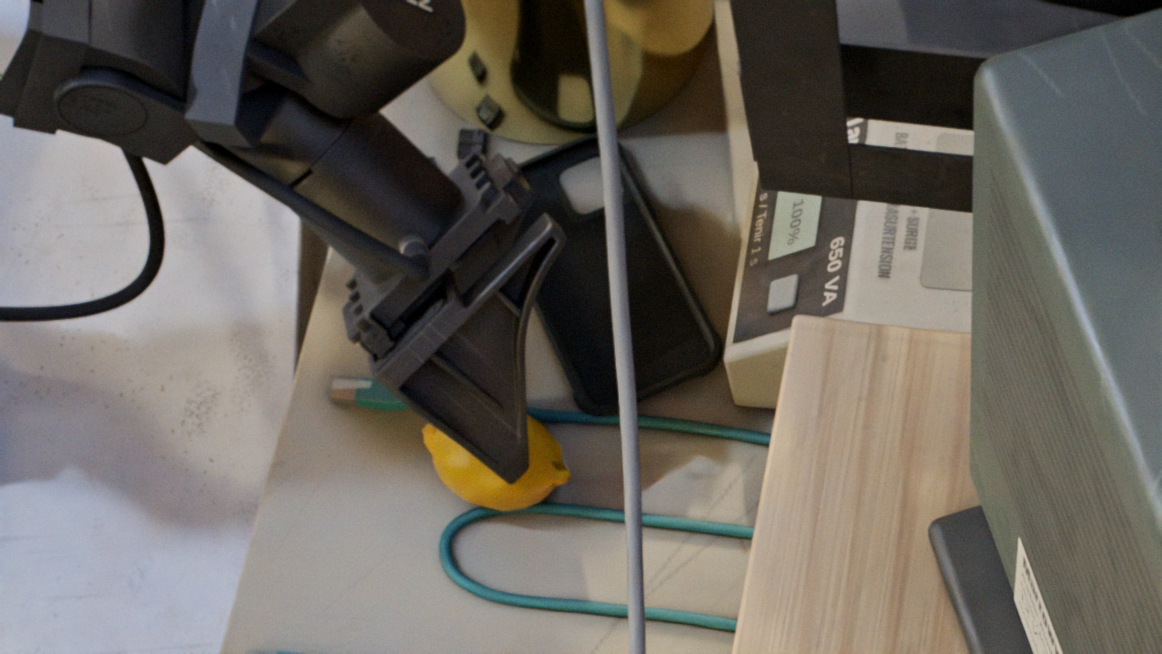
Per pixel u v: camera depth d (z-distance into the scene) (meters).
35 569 0.980
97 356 1.019
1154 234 0.366
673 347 0.963
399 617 0.921
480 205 0.831
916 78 0.598
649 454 0.946
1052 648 0.501
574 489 0.941
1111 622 0.413
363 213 0.826
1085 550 0.417
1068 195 0.369
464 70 0.958
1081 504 0.406
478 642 0.916
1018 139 0.374
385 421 0.955
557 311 0.971
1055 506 0.436
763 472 0.942
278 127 0.801
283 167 0.812
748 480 0.940
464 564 0.929
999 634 0.541
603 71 0.623
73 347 1.021
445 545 0.927
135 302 1.029
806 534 0.562
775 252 0.910
